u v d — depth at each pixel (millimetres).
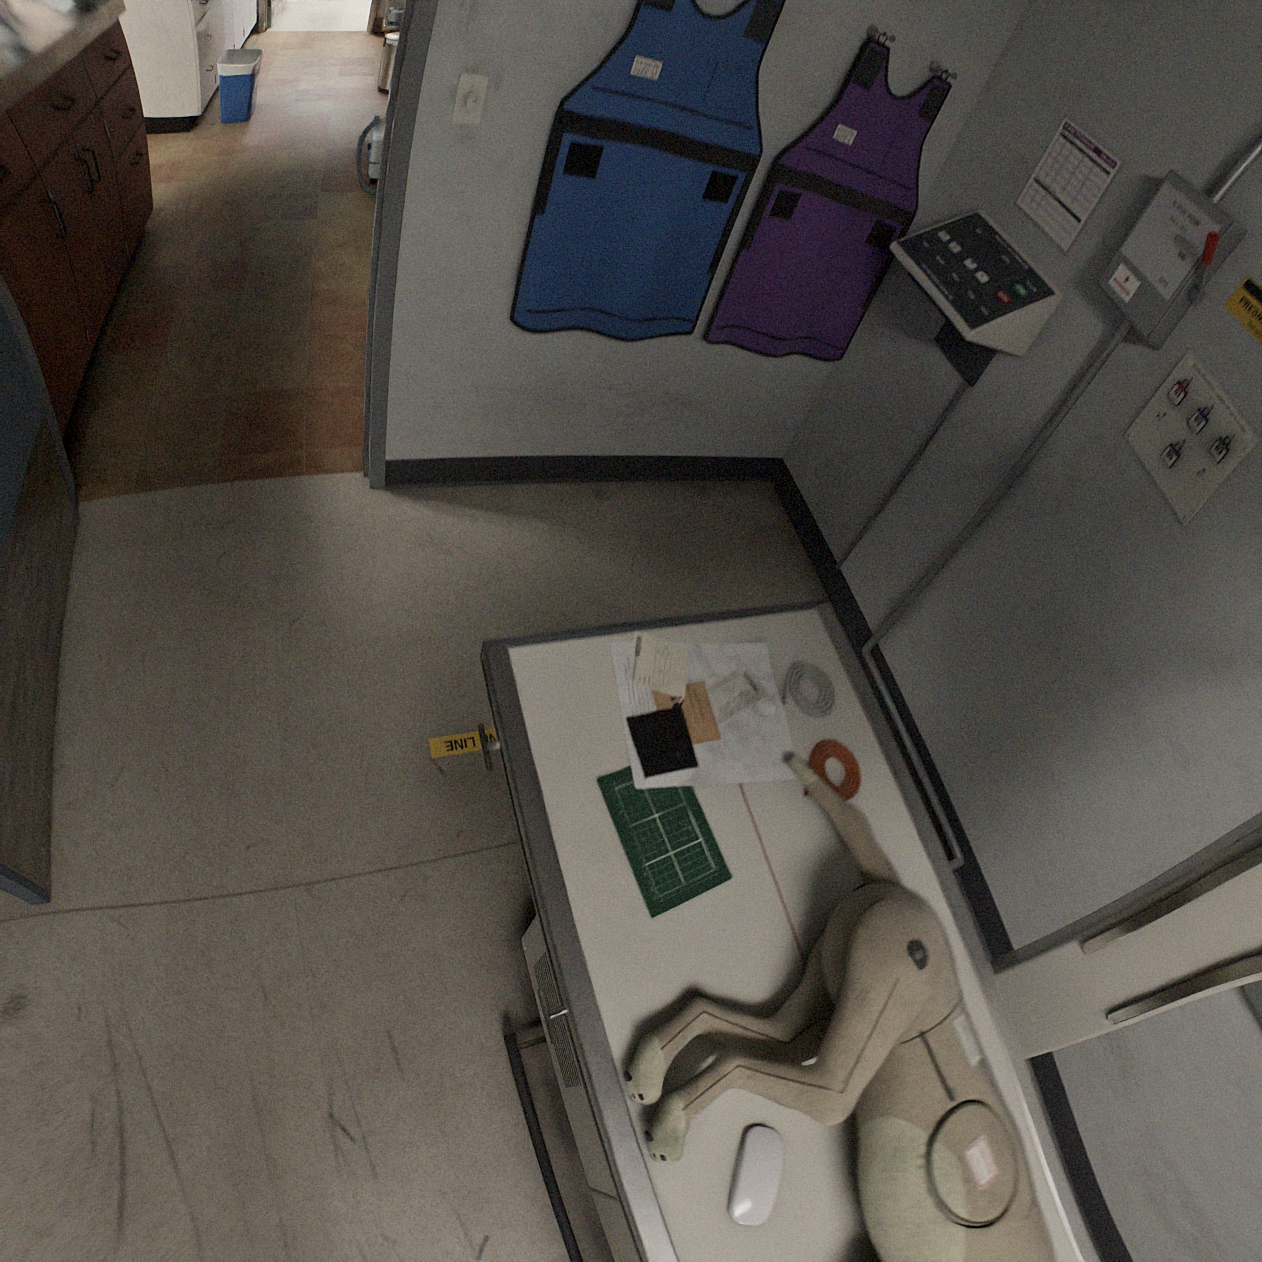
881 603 2244
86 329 1688
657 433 2318
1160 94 1101
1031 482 1667
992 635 1836
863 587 2318
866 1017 669
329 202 2859
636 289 1749
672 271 1752
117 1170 891
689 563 2312
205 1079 1051
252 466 1906
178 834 1301
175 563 1641
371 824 1501
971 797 1937
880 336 2116
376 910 1402
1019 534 1722
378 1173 1097
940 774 2050
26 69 1246
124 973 1081
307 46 4252
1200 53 1026
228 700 1516
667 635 1055
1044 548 1651
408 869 1478
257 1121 1054
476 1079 1282
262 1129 1049
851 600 2374
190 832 1316
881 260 1940
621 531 2284
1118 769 1473
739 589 2328
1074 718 1596
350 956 1326
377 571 1873
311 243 2627
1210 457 1171
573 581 2099
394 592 1857
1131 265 1204
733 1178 659
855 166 1637
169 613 1562
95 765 1278
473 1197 1137
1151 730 1383
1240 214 1011
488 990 1396
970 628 1908
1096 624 1521
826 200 1711
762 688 1060
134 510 1666
